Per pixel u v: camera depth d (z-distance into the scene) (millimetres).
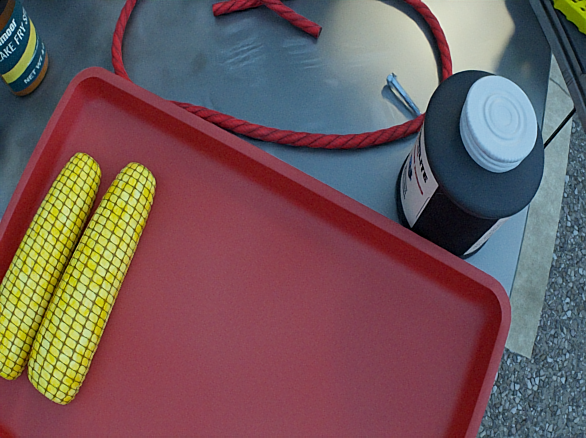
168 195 392
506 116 276
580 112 415
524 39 445
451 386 352
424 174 319
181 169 398
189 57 432
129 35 440
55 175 396
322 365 357
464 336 363
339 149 408
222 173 398
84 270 330
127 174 361
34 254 334
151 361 356
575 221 1341
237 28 441
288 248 381
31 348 335
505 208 287
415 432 343
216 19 444
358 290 373
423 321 366
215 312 367
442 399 349
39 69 411
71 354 316
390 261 378
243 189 394
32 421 338
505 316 345
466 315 367
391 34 441
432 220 338
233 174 396
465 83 308
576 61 403
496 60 436
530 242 1322
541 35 448
